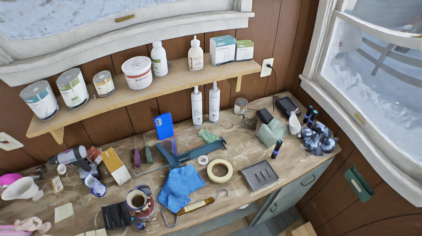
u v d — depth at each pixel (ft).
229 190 2.877
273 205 3.708
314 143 3.251
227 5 2.731
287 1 2.892
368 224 2.975
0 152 2.506
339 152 3.532
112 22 2.226
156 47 2.342
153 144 3.412
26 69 1.871
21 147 2.588
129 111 3.210
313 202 4.639
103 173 2.964
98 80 2.190
